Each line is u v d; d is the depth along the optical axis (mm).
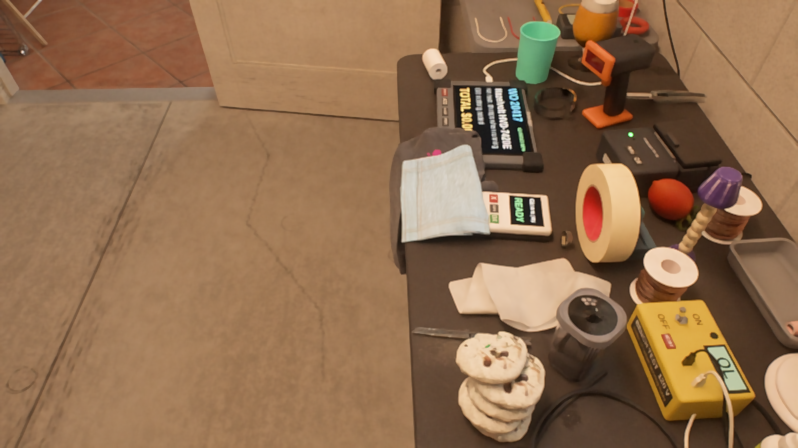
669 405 618
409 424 1391
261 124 2262
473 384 607
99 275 1724
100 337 1570
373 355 1526
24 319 1613
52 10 2963
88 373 1493
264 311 1628
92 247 1804
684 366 622
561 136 1000
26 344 1556
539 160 924
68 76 2515
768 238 787
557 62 1176
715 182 681
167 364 1510
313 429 1384
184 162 2098
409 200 876
